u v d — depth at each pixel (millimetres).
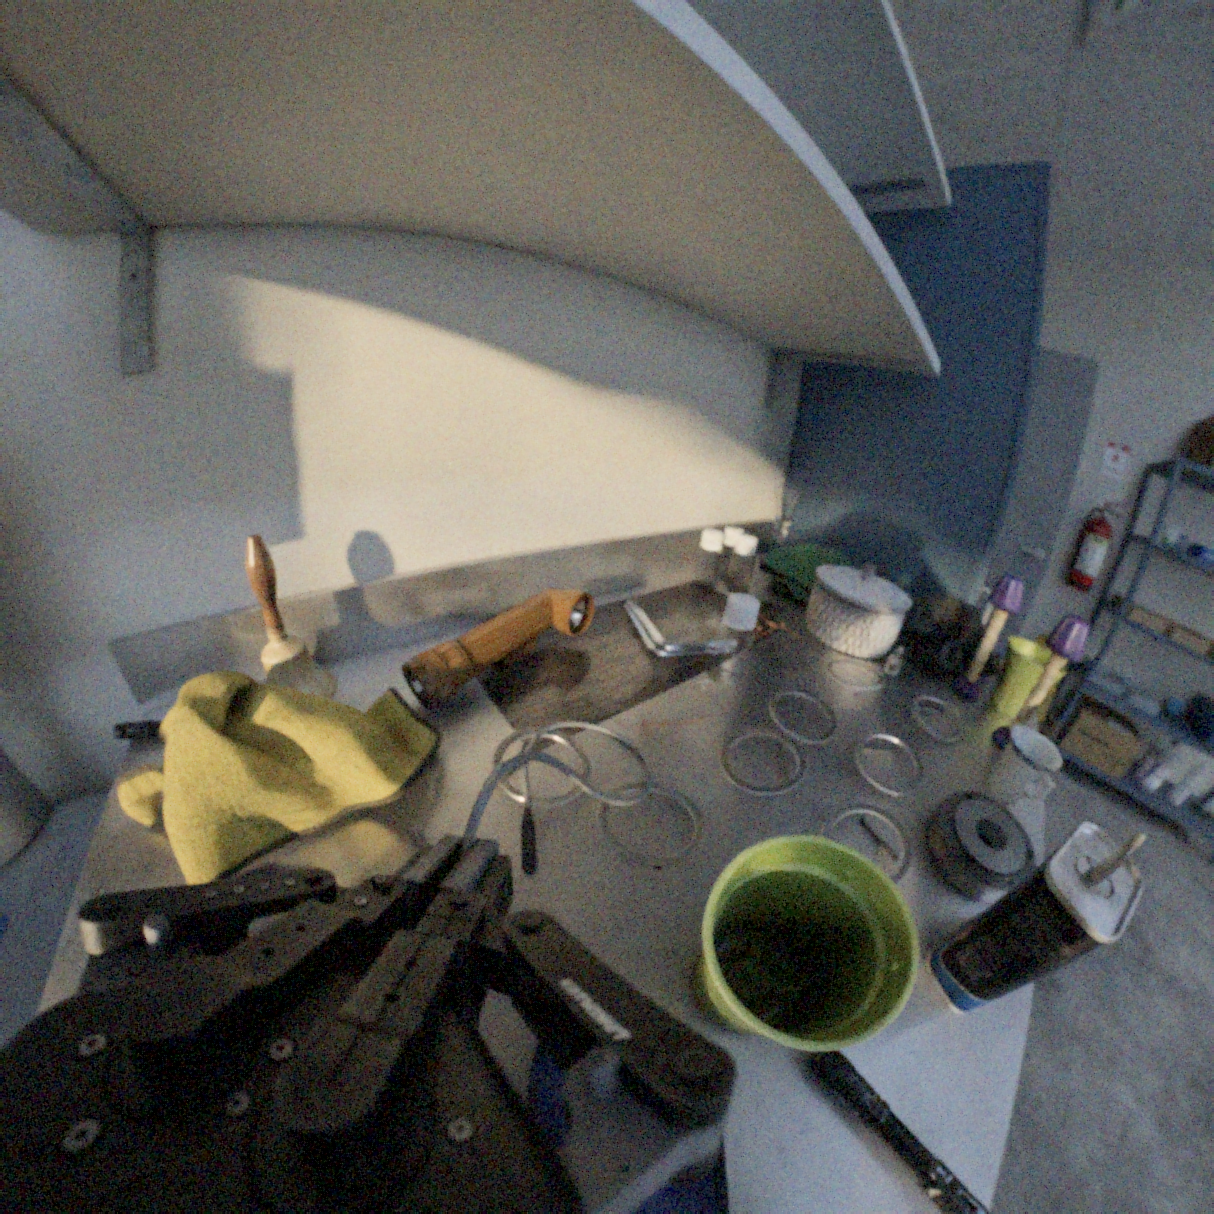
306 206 155
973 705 369
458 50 65
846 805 238
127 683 194
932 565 599
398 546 374
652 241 280
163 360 155
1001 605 333
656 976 146
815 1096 81
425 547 395
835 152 314
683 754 304
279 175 112
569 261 340
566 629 407
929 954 132
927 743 313
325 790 194
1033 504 1230
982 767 275
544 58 76
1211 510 608
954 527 551
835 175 149
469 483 400
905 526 627
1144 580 943
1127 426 874
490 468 408
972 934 111
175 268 128
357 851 184
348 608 345
